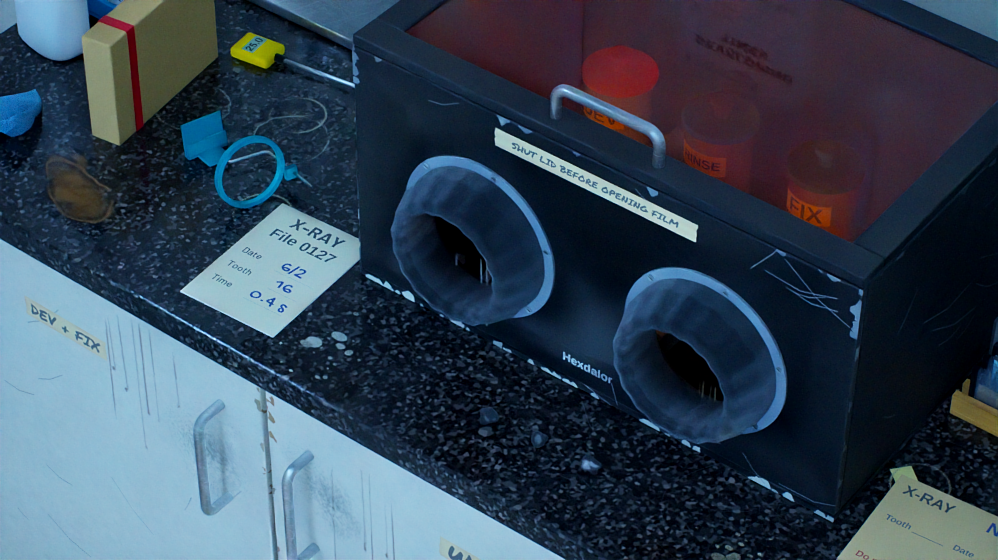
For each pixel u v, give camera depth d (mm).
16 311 2619
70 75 2657
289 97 2629
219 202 2510
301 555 2484
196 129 2550
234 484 2531
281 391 2346
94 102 2554
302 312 2397
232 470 2519
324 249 2459
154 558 2709
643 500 2224
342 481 2409
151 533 2685
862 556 2169
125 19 2526
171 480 2602
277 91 2636
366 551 2447
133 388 2554
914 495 2220
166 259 2450
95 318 2530
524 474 2247
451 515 2328
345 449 2378
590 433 2283
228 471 2525
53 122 2601
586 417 2297
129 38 2519
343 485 2411
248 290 2417
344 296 2412
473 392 2320
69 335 2577
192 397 2495
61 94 2634
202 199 2513
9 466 2804
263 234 2474
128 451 2625
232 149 2464
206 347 2385
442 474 2258
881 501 2215
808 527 2200
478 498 2243
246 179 2535
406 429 2287
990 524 2195
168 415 2540
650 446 2271
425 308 2400
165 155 2562
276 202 2510
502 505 2227
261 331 2377
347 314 2395
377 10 2731
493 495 2230
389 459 2296
